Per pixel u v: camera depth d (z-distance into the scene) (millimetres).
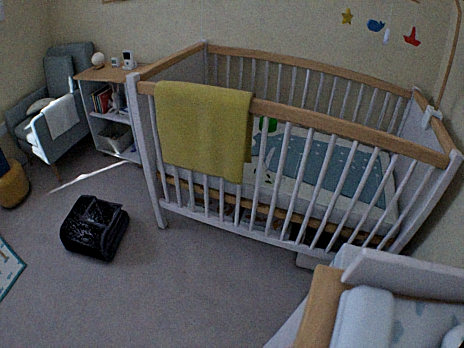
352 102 1276
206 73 1460
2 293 969
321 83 1239
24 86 1691
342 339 235
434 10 741
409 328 239
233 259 1351
